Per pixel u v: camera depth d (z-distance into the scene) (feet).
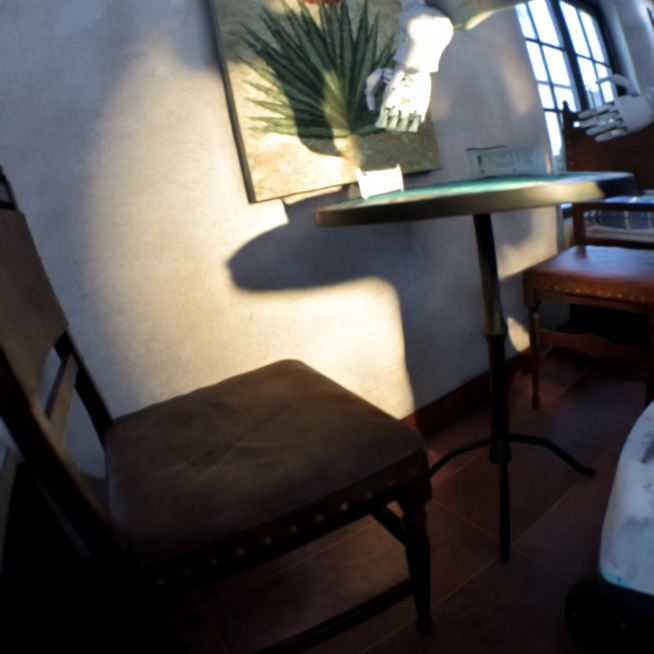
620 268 3.417
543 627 2.067
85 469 2.991
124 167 2.795
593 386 4.527
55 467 1.262
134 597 1.454
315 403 2.346
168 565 1.468
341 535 3.429
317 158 3.348
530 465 3.637
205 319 3.280
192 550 1.488
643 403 3.883
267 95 3.059
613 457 3.324
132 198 2.868
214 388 2.831
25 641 1.485
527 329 5.161
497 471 3.704
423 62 2.086
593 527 2.689
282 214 3.426
